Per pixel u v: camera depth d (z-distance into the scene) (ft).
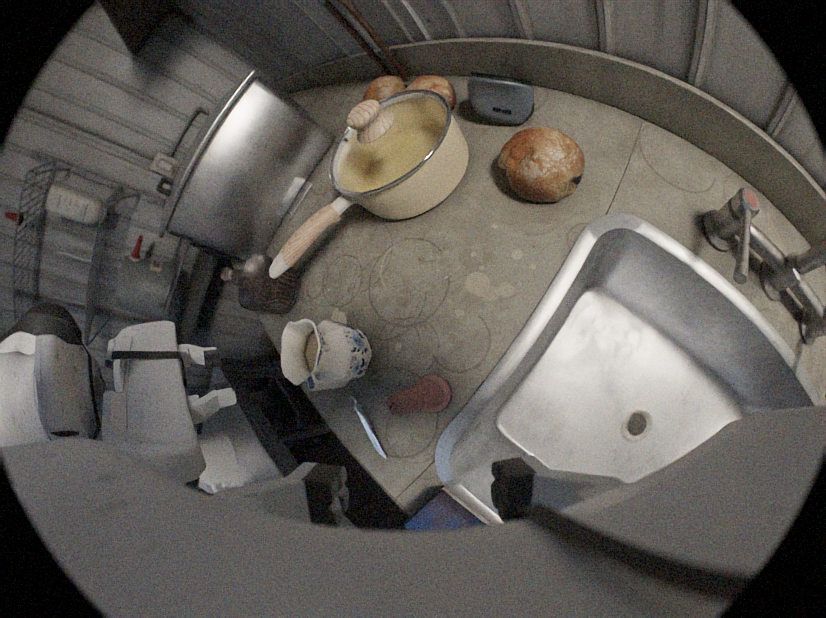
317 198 1.562
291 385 5.673
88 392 0.286
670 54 0.319
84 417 0.251
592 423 1.154
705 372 0.839
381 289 1.166
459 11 0.741
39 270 0.945
